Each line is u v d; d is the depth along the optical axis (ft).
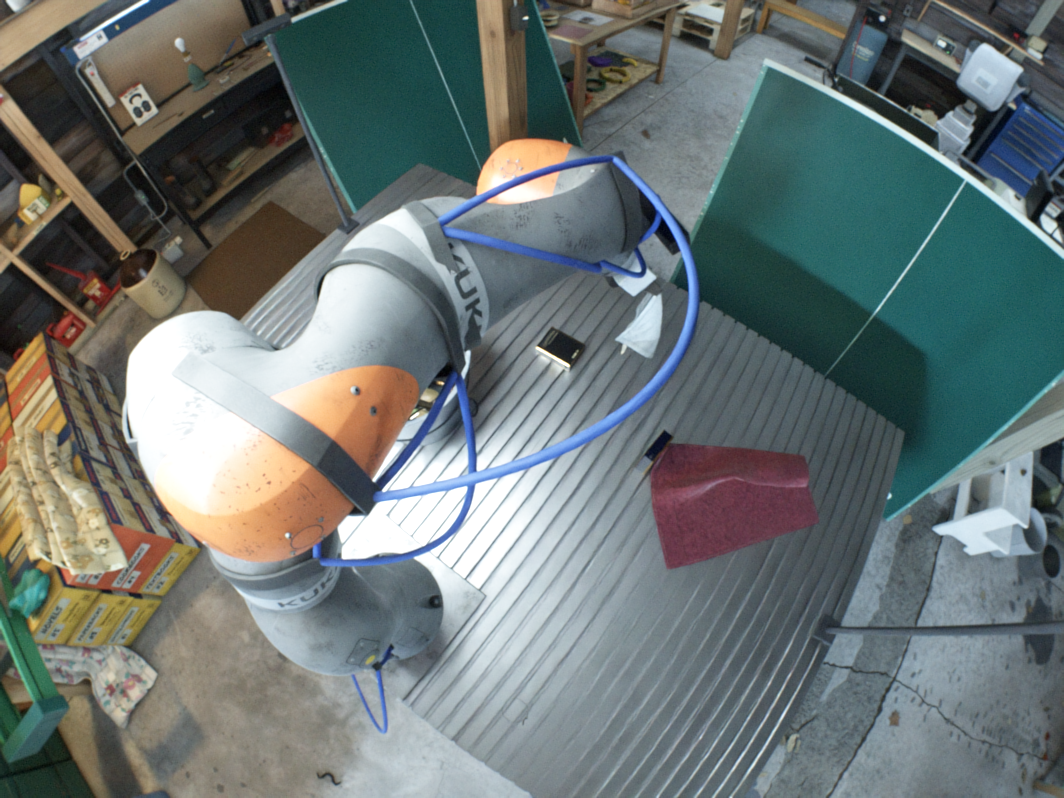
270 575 1.122
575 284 4.206
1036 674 4.129
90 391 5.847
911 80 10.561
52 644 3.692
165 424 0.695
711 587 2.997
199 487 0.675
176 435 0.689
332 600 1.679
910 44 8.712
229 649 4.941
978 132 9.982
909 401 4.636
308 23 5.092
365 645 1.706
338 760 4.364
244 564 1.098
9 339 6.508
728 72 11.681
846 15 17.311
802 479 3.263
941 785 3.653
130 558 4.323
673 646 2.818
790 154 4.157
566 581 3.052
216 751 4.211
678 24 12.501
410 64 6.313
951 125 8.568
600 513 3.309
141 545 4.435
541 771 2.429
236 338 0.870
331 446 0.796
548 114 8.172
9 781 2.565
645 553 3.130
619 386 3.731
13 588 3.302
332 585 1.392
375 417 0.901
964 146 8.664
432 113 6.935
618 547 3.156
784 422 3.564
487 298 1.181
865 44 9.951
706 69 11.676
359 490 0.864
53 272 6.954
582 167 1.350
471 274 1.117
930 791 3.646
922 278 3.884
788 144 4.109
